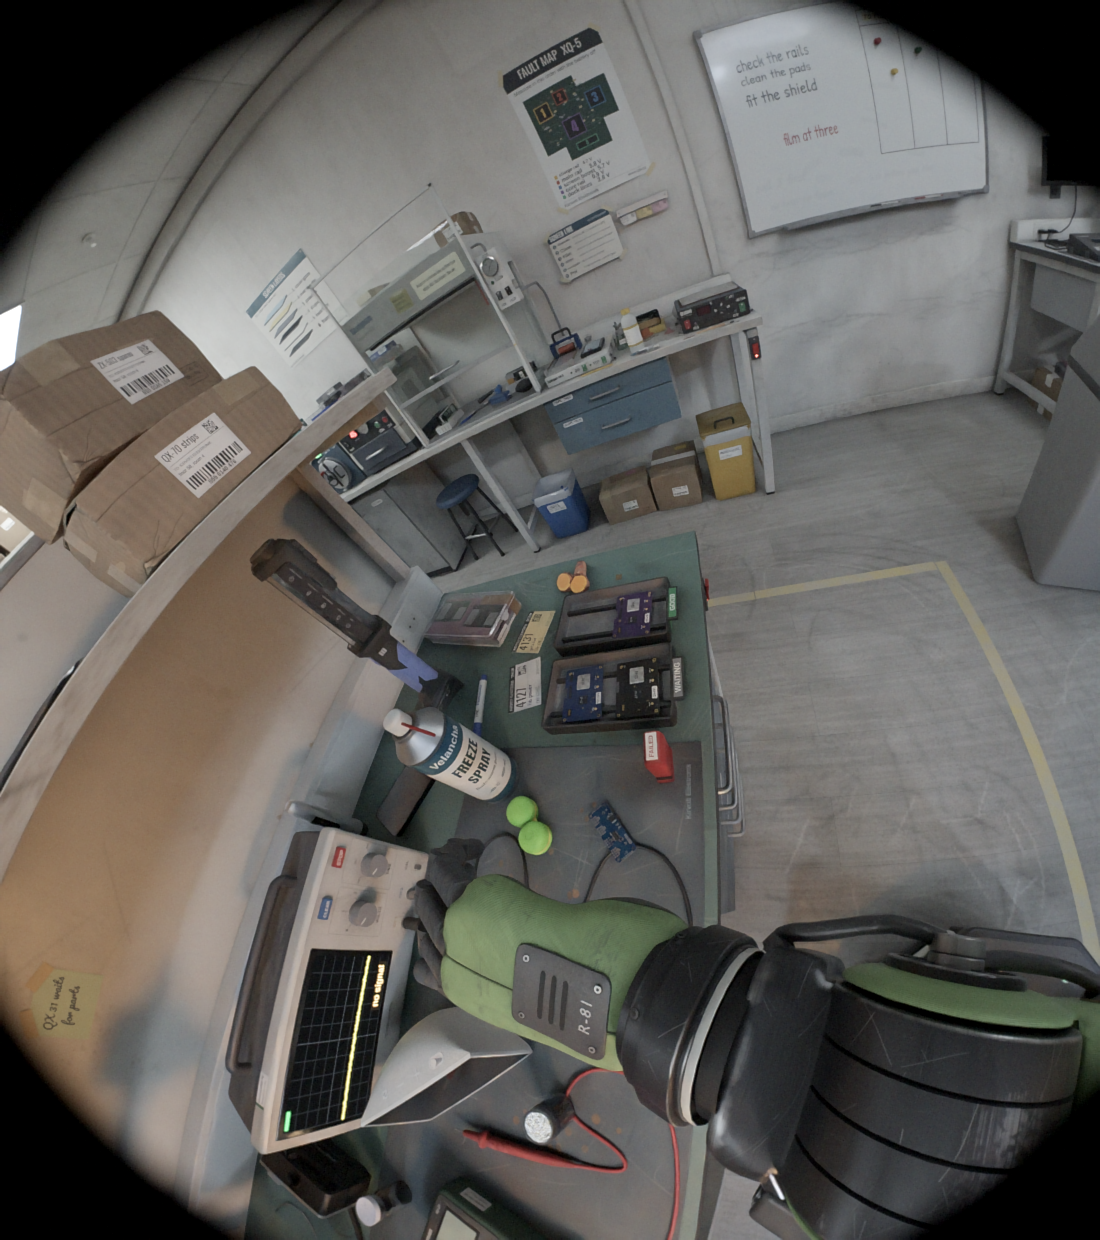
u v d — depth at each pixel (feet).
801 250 4.066
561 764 1.492
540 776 1.498
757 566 4.791
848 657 3.596
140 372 0.741
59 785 0.840
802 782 3.143
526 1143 0.743
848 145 2.829
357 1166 0.759
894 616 3.599
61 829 0.813
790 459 5.777
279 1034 0.731
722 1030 0.270
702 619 1.630
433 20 2.149
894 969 0.242
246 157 3.234
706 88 2.706
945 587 3.489
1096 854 1.698
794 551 4.672
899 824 2.595
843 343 4.945
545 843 1.273
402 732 1.129
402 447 5.768
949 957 0.228
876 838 2.622
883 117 2.423
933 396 5.139
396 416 5.452
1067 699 2.357
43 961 0.622
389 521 7.050
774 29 1.954
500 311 3.995
